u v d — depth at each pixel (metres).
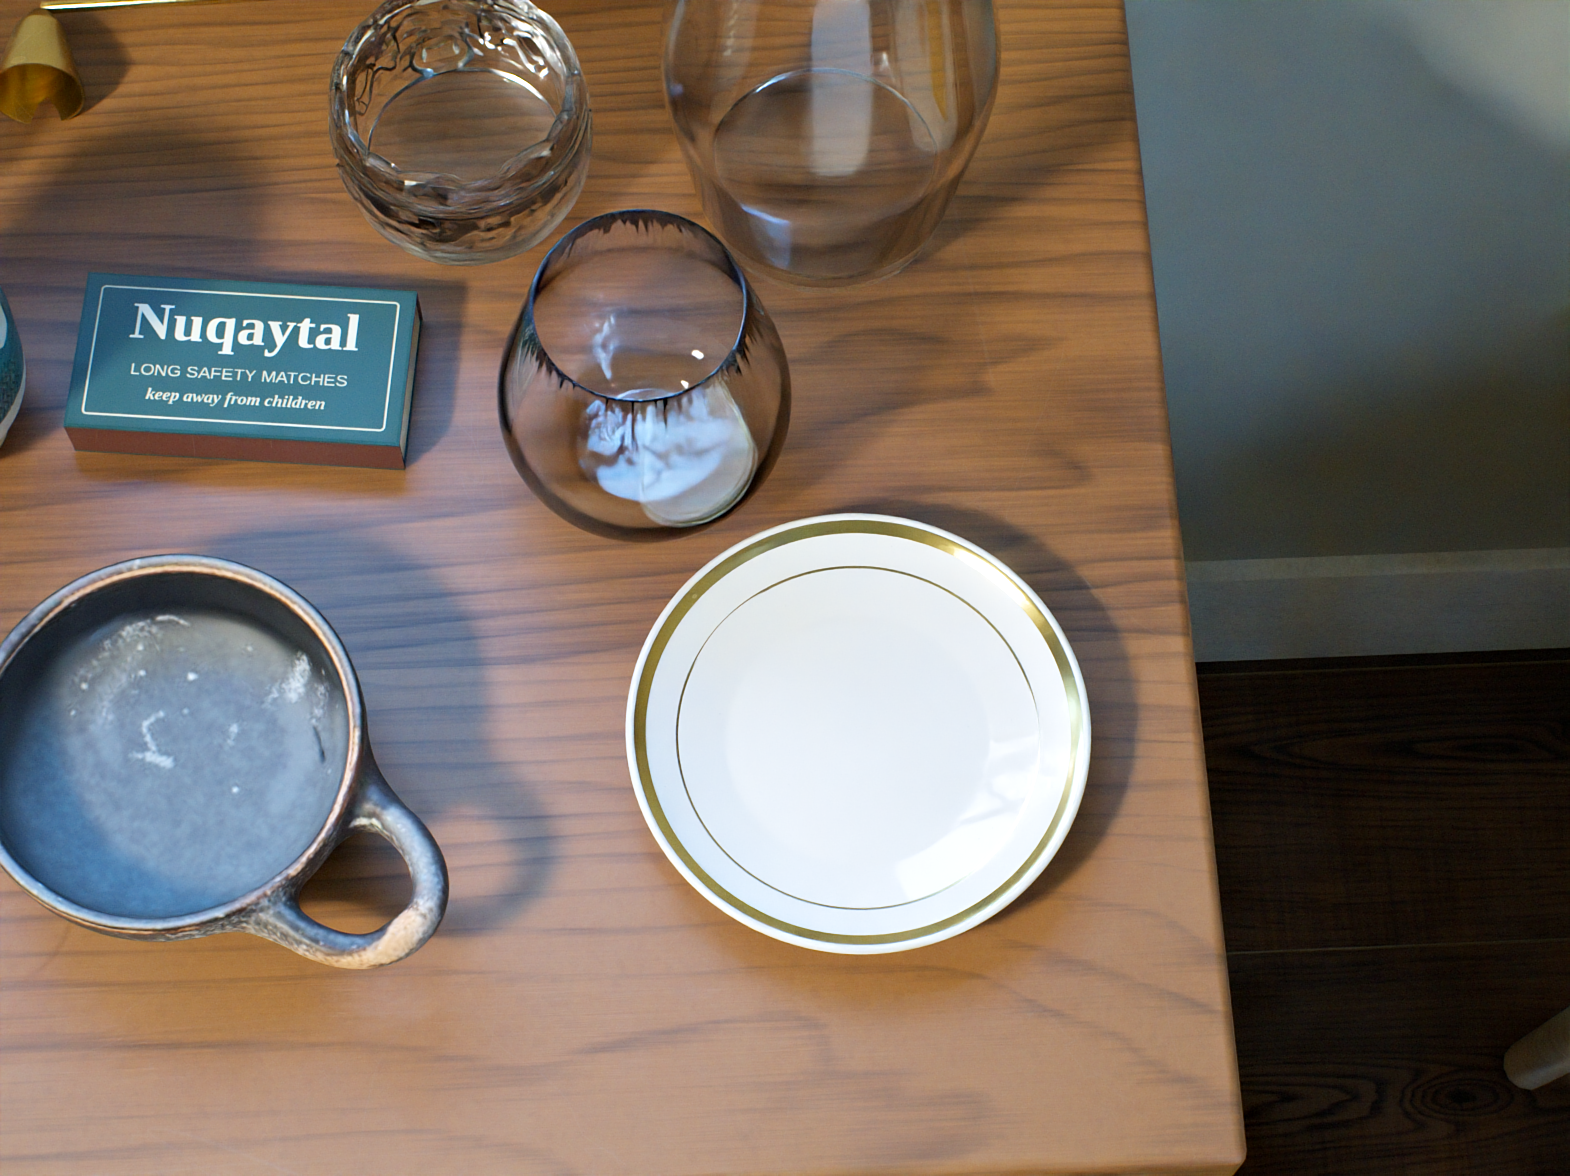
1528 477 1.701
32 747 0.953
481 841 0.964
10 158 1.055
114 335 1.007
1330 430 1.627
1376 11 1.241
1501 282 1.474
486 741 0.977
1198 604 1.820
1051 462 1.019
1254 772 1.886
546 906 0.956
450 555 1.001
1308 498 1.713
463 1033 0.940
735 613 0.982
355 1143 0.926
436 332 1.033
